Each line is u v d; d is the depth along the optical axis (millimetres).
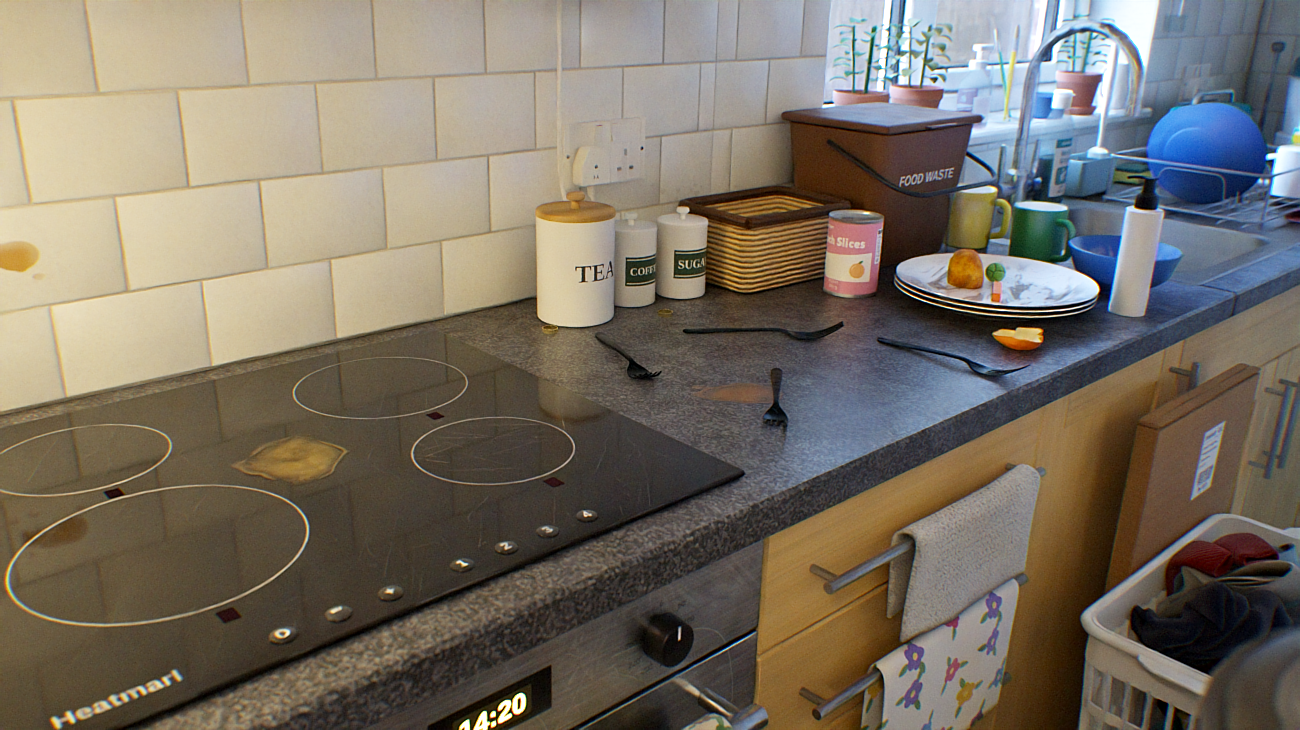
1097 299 1534
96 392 1125
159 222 1115
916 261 1576
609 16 1433
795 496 952
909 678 1144
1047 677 1558
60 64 1014
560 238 1323
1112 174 2299
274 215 1196
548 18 1369
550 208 1352
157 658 688
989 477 1244
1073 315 1458
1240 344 1718
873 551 1111
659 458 986
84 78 1031
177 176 1114
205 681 667
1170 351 1520
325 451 985
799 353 1288
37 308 1060
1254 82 2962
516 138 1386
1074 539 1484
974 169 2149
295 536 838
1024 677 1499
